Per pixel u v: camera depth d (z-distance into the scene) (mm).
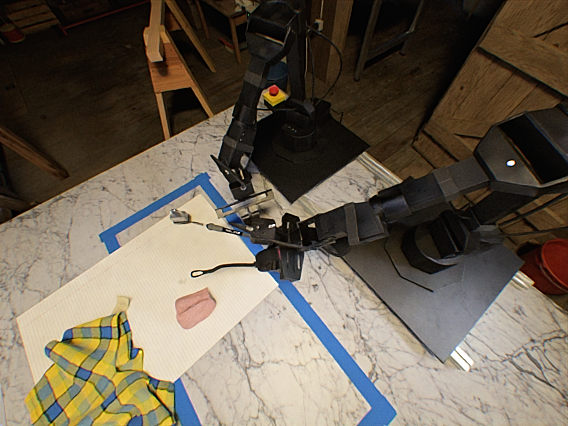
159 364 566
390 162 1762
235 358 568
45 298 650
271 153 835
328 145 845
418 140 1735
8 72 2510
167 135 1819
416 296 590
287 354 569
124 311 625
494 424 496
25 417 526
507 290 624
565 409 505
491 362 549
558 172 252
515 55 1048
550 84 987
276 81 1913
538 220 1232
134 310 628
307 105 687
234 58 2507
